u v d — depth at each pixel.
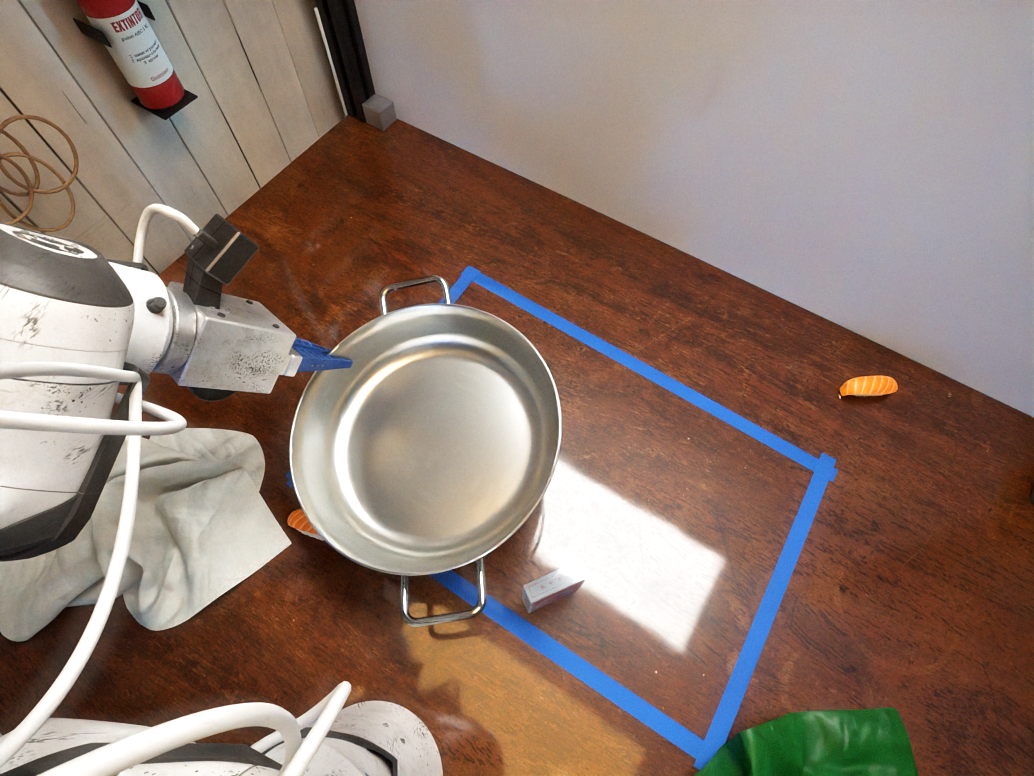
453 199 0.891
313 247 0.843
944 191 0.583
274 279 0.815
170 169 1.197
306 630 0.603
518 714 0.570
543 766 0.550
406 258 0.836
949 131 0.539
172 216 0.413
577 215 0.880
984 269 0.621
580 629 0.607
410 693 0.577
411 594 0.621
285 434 0.705
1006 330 0.661
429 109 0.915
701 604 0.620
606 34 0.655
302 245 0.845
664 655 0.596
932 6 0.476
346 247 0.844
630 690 0.581
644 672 0.589
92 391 0.316
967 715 0.574
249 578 0.626
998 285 0.626
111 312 0.313
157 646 0.593
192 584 0.605
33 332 0.283
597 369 0.754
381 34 0.847
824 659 0.596
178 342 0.440
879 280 0.704
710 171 0.718
